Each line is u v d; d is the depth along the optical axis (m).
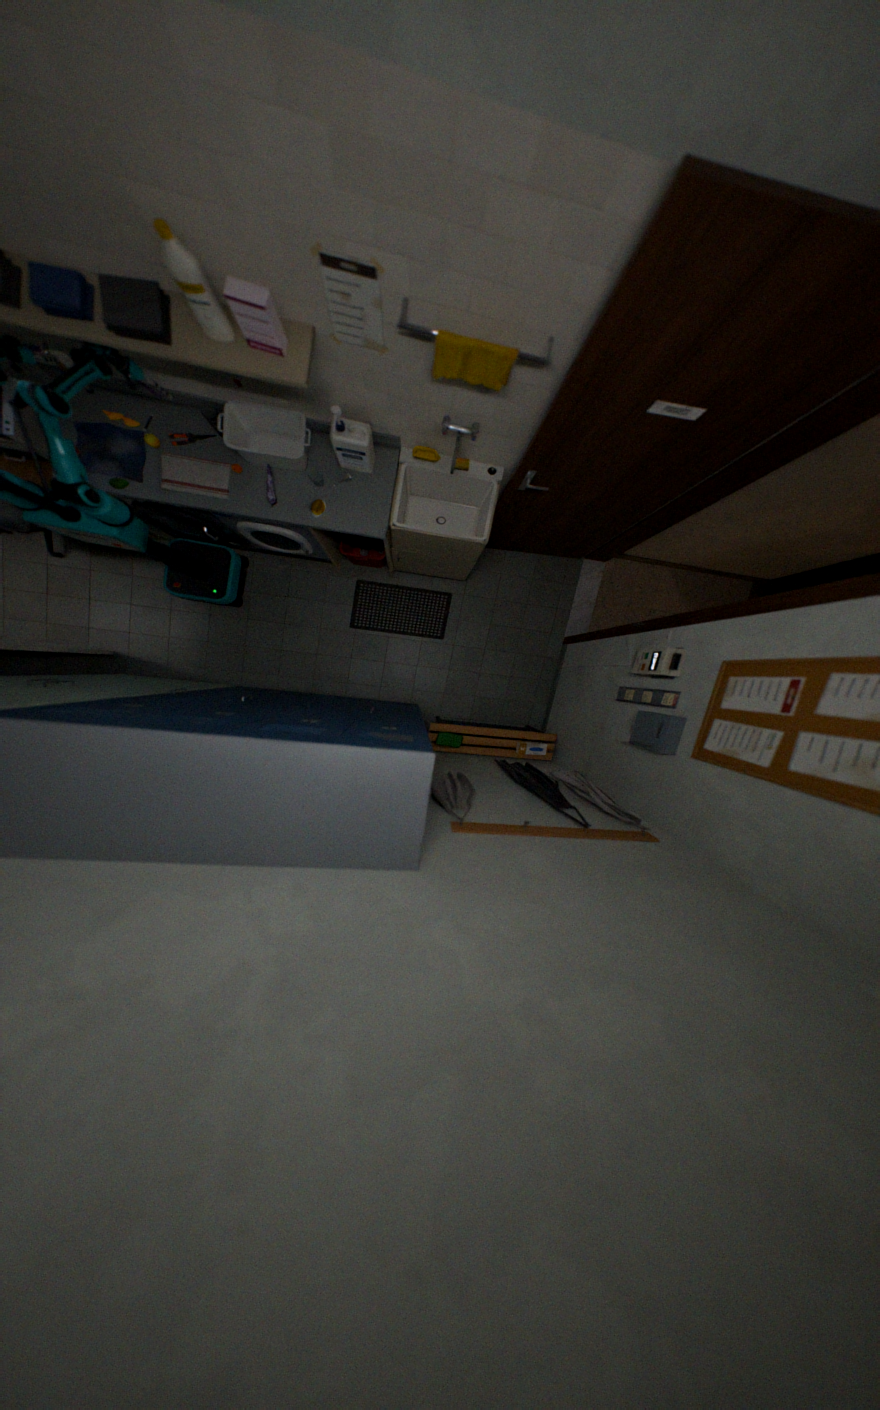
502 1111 0.495
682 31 0.594
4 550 2.402
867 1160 0.486
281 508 1.770
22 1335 0.301
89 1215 0.367
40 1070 0.482
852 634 1.041
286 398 1.546
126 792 0.989
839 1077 0.594
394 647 2.841
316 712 1.757
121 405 1.613
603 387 1.192
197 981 0.636
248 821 1.021
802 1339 0.341
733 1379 0.317
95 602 2.526
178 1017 0.571
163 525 2.151
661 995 0.718
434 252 0.947
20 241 1.035
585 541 2.515
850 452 1.488
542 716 3.109
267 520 1.798
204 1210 0.378
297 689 2.811
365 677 2.858
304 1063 0.526
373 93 0.695
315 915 0.832
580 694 2.567
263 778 1.055
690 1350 0.329
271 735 1.150
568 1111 0.504
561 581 2.904
